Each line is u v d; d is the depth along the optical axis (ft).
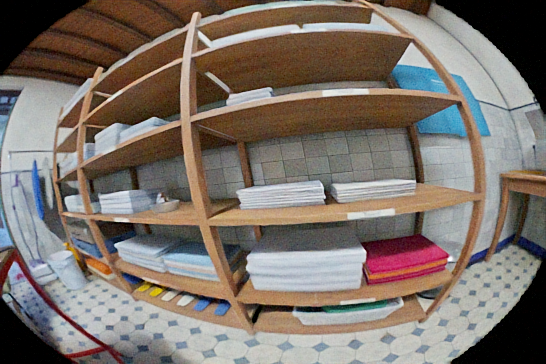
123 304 2.247
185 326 1.903
